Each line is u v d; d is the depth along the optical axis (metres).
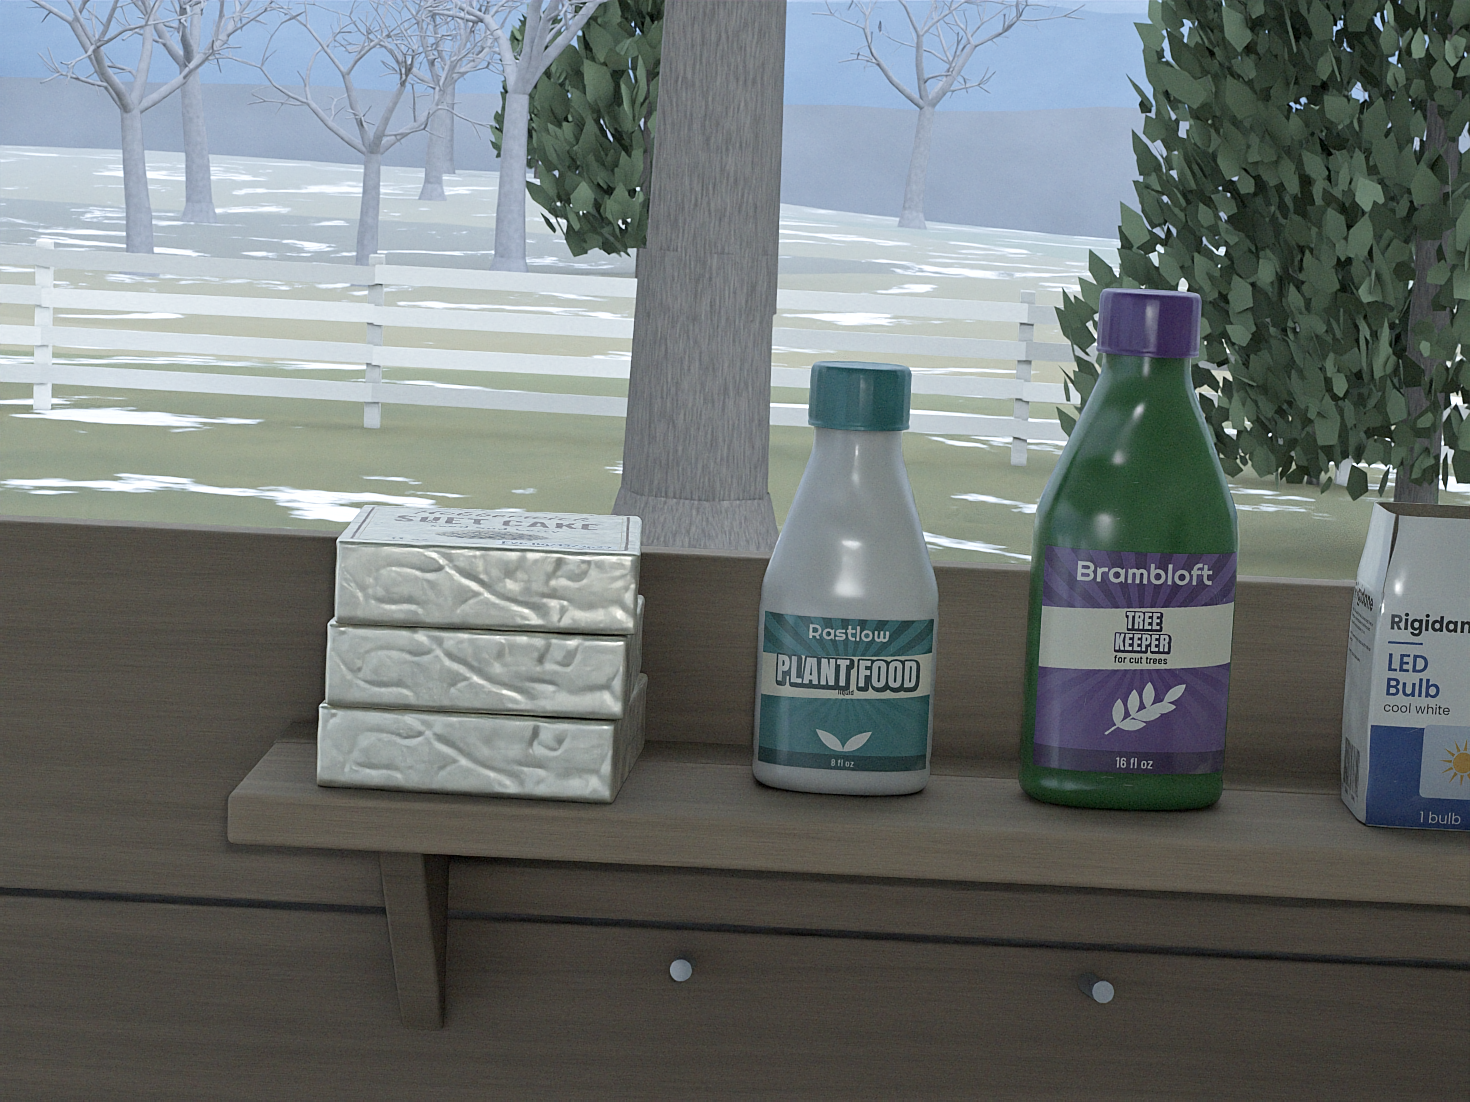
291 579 1.333
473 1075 1.359
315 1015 1.357
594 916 1.349
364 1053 1.359
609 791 1.205
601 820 1.194
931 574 1.242
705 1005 1.353
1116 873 1.192
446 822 1.196
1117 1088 1.353
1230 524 1.231
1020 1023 1.350
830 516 1.230
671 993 1.352
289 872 1.349
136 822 1.348
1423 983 1.344
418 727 1.207
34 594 1.336
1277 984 1.346
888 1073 1.355
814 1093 1.356
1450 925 1.340
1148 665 1.227
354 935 1.352
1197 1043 1.350
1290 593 1.324
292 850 1.348
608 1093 1.359
